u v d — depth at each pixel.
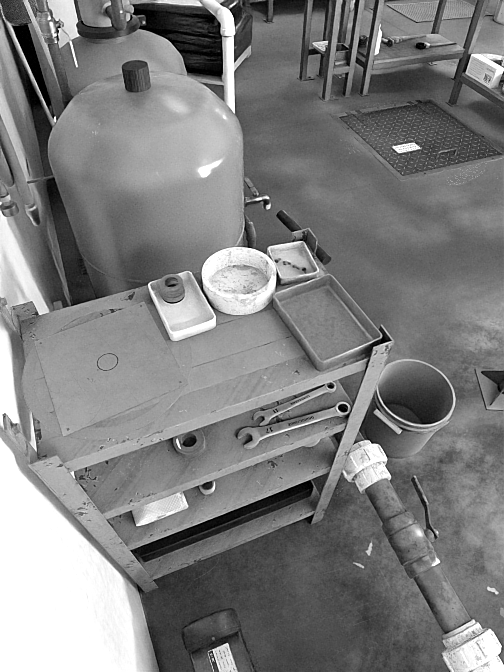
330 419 0.863
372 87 3.105
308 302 0.768
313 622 1.170
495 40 3.770
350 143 2.630
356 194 2.320
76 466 0.612
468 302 1.870
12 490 0.524
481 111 2.923
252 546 1.287
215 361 0.696
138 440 0.623
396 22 3.971
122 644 0.811
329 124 2.766
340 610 1.187
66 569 0.632
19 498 0.539
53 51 1.073
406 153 2.576
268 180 2.387
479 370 1.655
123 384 0.667
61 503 0.725
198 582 1.228
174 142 0.927
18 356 0.748
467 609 1.185
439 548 1.283
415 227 2.164
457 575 1.238
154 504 0.951
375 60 2.868
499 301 1.876
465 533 1.308
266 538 1.301
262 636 1.149
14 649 0.390
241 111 2.858
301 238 0.855
